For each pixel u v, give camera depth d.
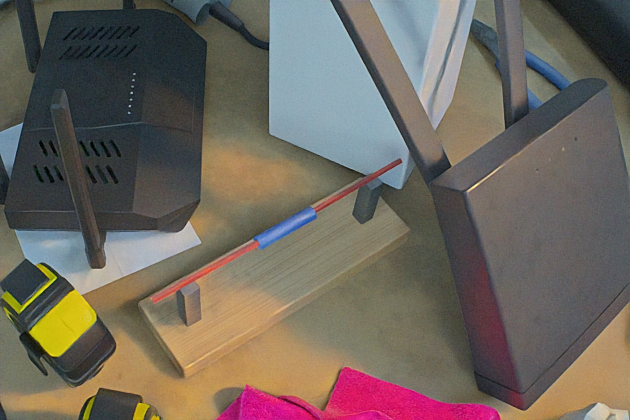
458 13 0.501
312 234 0.536
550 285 0.456
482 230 0.414
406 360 0.506
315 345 0.506
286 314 0.509
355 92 0.523
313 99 0.550
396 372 0.500
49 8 0.676
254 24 0.685
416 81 0.486
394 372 0.500
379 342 0.512
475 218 0.410
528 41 0.719
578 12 0.705
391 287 0.538
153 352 0.489
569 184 0.456
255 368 0.491
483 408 0.470
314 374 0.493
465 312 0.462
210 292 0.500
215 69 0.646
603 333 0.533
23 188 0.496
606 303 0.497
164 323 0.483
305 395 0.484
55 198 0.494
